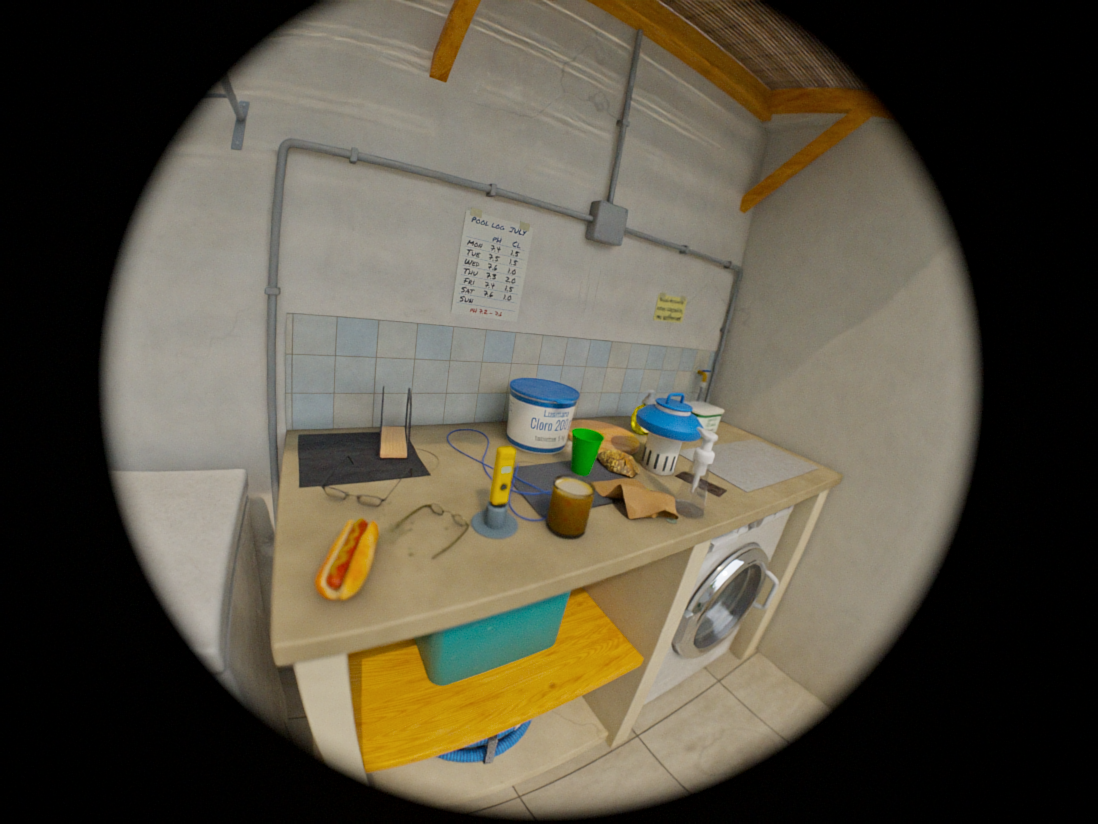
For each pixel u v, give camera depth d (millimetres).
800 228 1427
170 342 748
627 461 1020
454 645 787
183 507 635
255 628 727
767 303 1555
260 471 927
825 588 1307
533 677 880
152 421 764
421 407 1095
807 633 1342
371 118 826
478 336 1120
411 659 868
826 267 1348
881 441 1186
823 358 1364
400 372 1035
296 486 712
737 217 1559
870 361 1224
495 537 678
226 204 734
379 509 699
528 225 1102
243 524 726
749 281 1624
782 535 1364
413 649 897
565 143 1085
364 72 785
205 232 728
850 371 1281
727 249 1582
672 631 964
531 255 1139
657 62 1151
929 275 1049
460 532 679
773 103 1385
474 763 927
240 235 766
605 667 936
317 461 815
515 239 1096
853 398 1271
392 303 981
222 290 779
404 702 758
